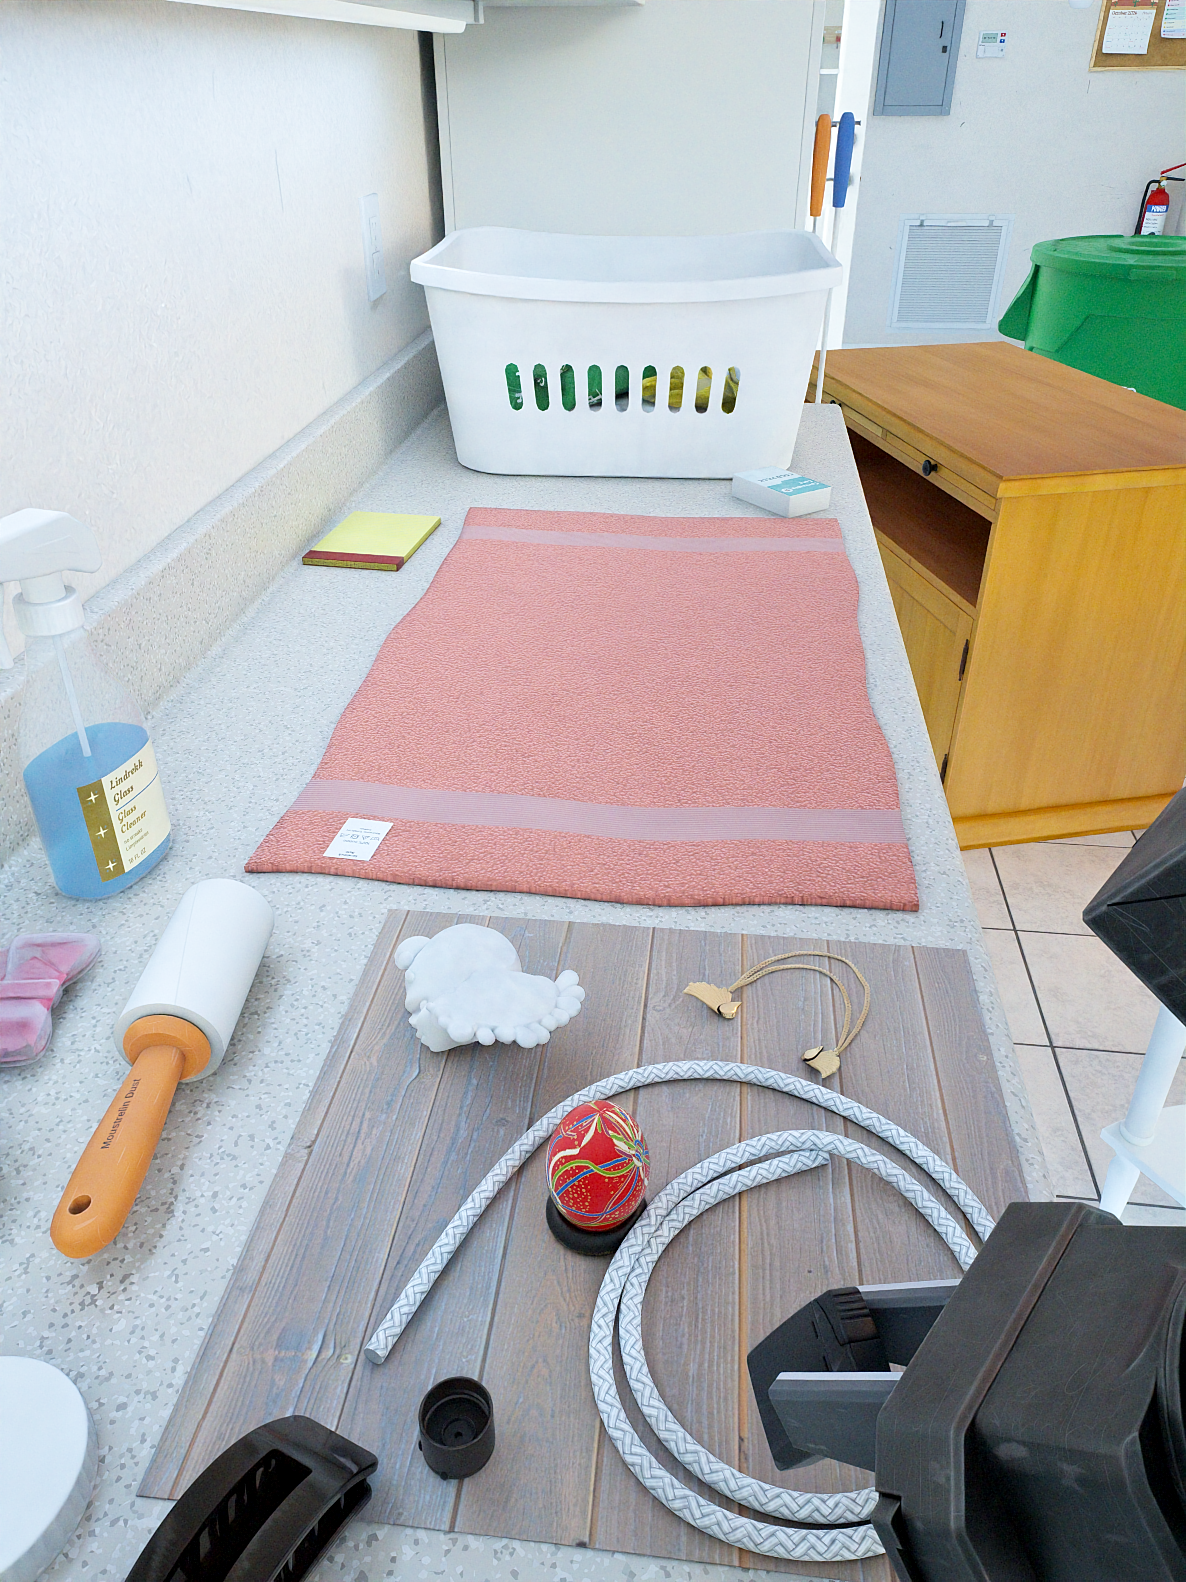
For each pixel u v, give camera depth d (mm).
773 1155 539
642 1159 479
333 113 1298
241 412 1096
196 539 964
